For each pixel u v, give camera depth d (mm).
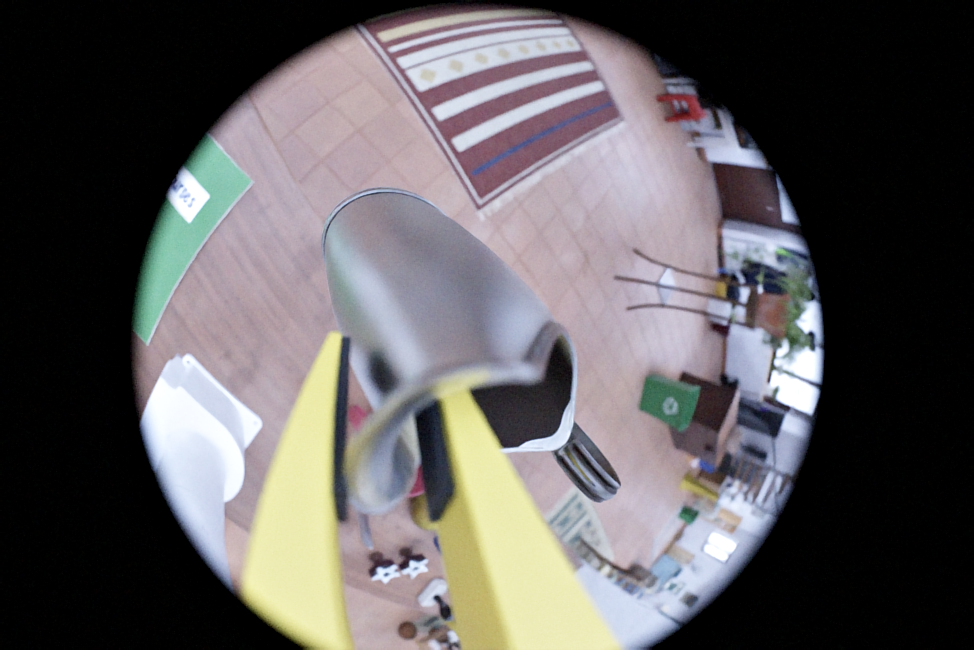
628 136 1977
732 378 4531
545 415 109
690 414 2672
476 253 79
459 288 65
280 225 300
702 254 3121
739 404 4601
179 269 235
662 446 3732
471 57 1216
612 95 1789
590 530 3236
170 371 223
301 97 909
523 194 1626
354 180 1173
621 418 2795
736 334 4036
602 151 1862
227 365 302
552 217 1772
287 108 898
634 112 1963
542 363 54
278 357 337
